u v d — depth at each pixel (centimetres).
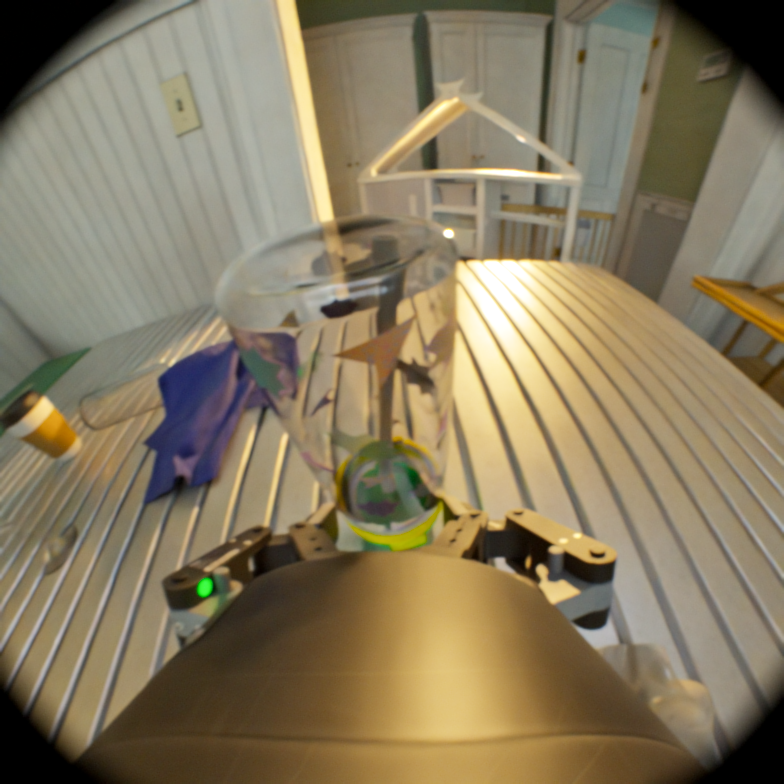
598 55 102.4
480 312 41.6
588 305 41.5
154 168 42.7
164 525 20.8
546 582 6.7
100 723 9.1
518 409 26.7
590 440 23.2
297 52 36.1
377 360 5.9
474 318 39.8
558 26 99.0
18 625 12.0
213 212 53.0
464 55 122.7
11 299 55.6
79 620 13.3
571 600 5.8
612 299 43.1
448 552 7.0
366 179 116.9
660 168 82.6
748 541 13.0
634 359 30.5
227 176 47.7
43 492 23.2
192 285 65.6
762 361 51.6
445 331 6.8
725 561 12.7
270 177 48.5
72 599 14.4
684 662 10.0
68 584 15.3
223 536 19.8
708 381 26.0
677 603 12.0
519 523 10.0
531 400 27.7
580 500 19.2
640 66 102.7
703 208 56.0
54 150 33.6
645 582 13.6
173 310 70.1
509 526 10.8
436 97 144.8
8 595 13.7
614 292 46.1
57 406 38.1
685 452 20.0
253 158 44.5
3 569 15.3
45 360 72.4
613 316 39.4
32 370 67.1
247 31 27.5
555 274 51.8
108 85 28.7
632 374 28.9
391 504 11.3
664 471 19.2
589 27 91.8
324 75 132.2
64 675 10.3
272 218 54.7
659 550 14.9
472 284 48.9
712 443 20.3
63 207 42.6
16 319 60.3
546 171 175.3
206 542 19.3
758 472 16.5
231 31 27.0
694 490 17.2
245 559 8.8
